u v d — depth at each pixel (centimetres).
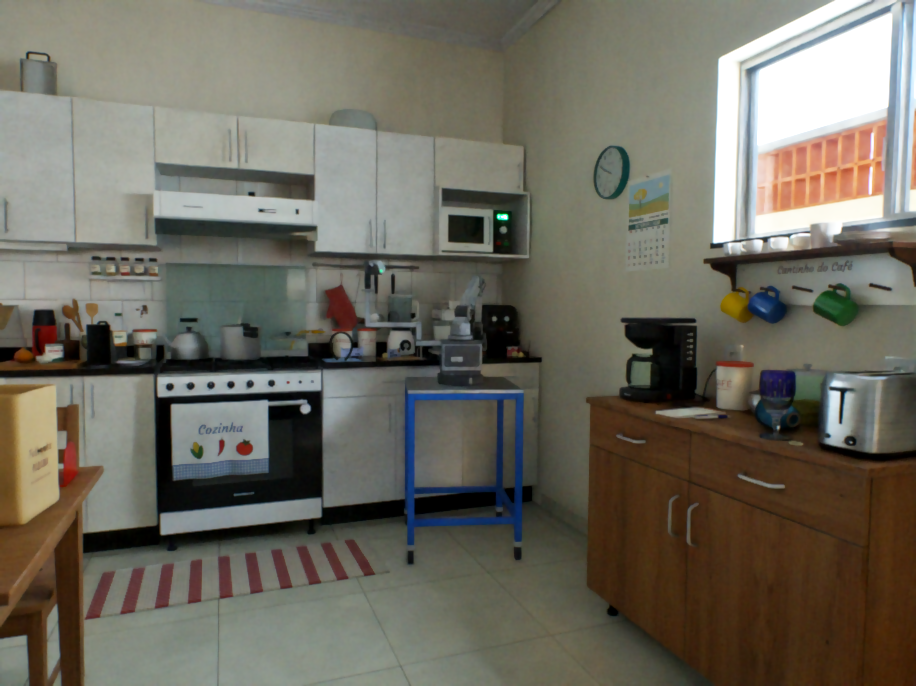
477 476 361.3
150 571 276.8
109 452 293.4
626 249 291.5
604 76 307.1
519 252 391.0
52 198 300.1
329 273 381.4
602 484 232.7
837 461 142.3
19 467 121.8
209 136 323.0
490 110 413.5
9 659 208.9
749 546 168.0
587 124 321.8
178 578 270.6
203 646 217.6
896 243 162.4
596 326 316.6
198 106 351.3
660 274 270.0
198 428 290.9
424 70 396.1
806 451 151.5
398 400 341.9
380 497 341.4
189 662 207.8
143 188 313.6
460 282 412.0
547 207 362.2
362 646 218.3
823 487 147.0
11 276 323.9
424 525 287.4
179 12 345.2
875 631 141.1
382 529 332.8
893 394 143.1
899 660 144.6
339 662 208.4
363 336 367.4
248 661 208.7
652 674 202.8
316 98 373.7
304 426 315.3
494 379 328.0
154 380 300.3
